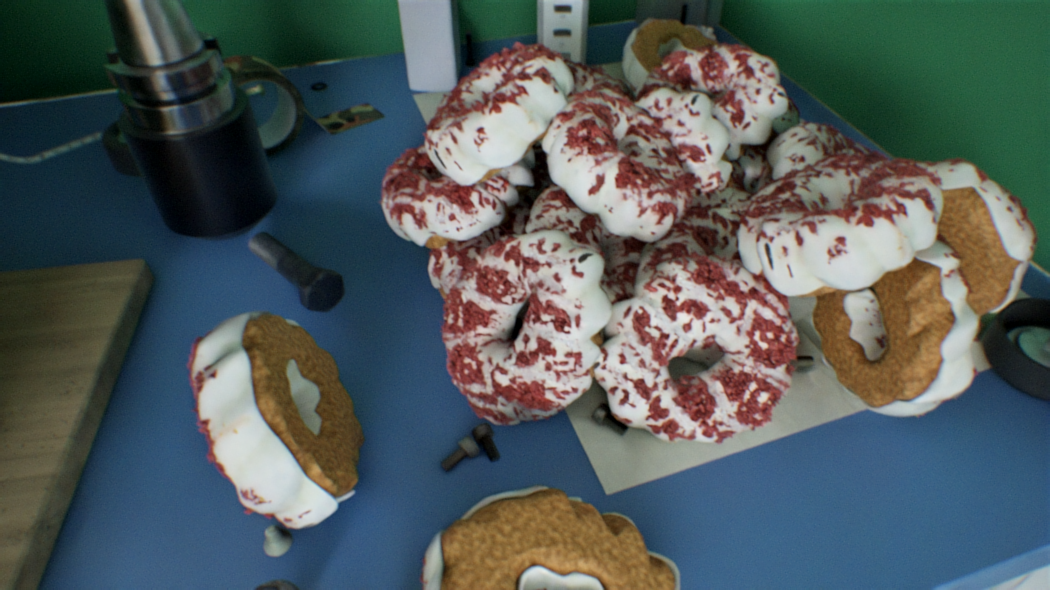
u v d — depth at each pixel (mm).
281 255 419
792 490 325
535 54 372
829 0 565
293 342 307
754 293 318
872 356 344
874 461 337
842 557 301
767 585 292
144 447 340
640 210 352
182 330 399
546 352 316
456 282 389
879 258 290
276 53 636
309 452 269
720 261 324
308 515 273
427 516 314
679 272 322
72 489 318
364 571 295
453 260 396
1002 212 339
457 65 614
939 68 480
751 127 423
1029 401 364
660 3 687
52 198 493
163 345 390
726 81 445
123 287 398
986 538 308
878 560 300
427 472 331
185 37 383
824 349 372
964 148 475
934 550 303
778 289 309
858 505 319
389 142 550
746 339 320
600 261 327
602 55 669
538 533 262
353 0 628
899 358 321
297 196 496
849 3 545
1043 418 356
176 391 366
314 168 523
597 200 354
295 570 295
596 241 371
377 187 505
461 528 256
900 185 299
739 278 320
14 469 310
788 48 627
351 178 513
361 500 320
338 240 460
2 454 316
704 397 323
